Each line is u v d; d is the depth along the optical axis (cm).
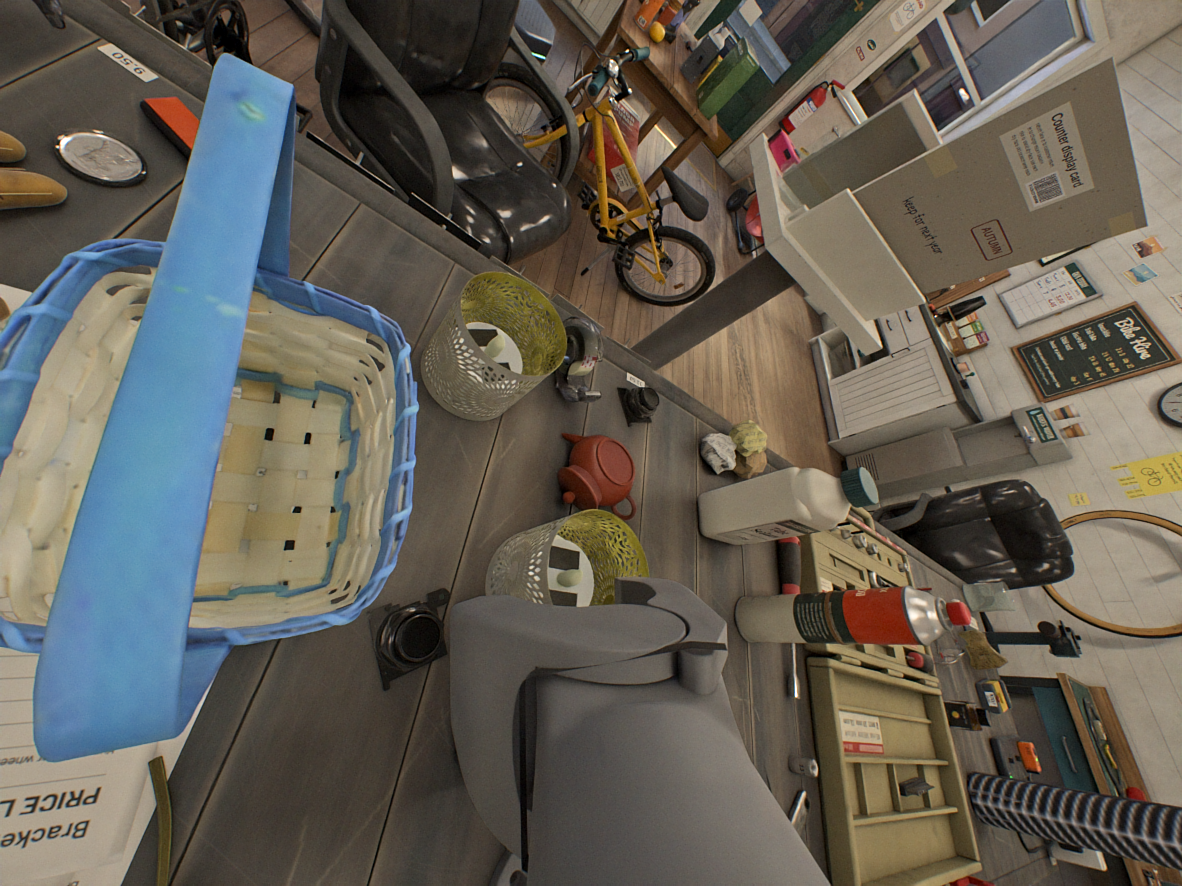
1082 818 67.2
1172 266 245.0
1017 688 224.1
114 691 7.4
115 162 28.9
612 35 226.0
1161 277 247.1
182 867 20.6
